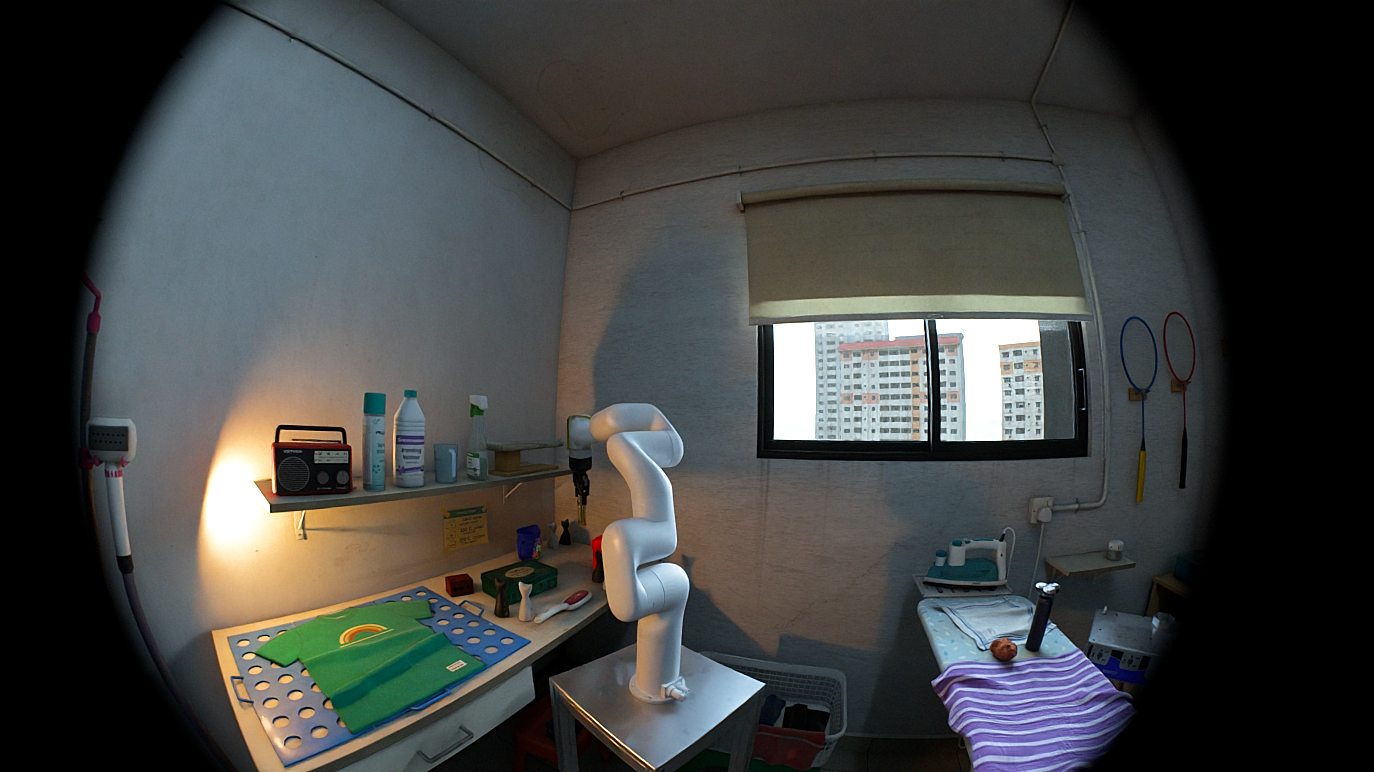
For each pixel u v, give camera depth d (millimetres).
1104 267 752
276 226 631
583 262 1731
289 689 381
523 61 1115
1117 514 682
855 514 1157
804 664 1159
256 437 619
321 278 773
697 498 1409
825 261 1229
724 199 1450
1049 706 284
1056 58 578
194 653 347
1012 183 878
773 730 801
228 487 538
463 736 529
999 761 237
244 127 475
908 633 1012
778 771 795
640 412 908
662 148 1600
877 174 1181
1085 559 692
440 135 1064
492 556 1332
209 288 493
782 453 1312
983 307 974
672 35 1021
